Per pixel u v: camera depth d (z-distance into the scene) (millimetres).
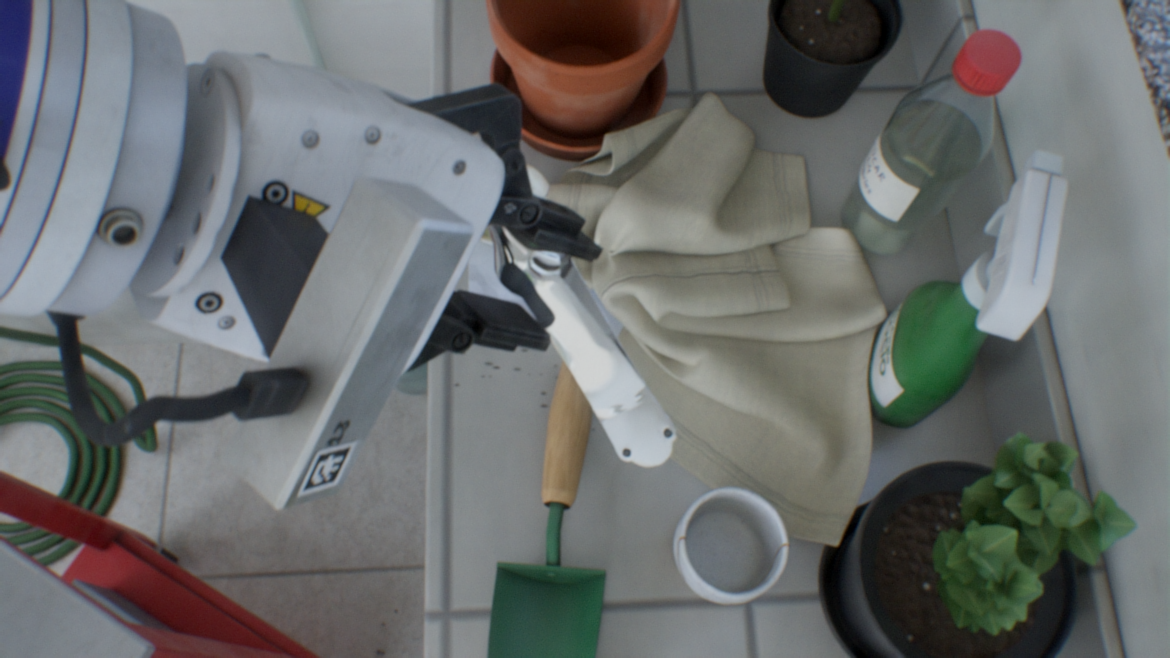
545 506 673
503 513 670
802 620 650
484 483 677
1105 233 573
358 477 1529
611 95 703
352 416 263
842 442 691
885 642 544
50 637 596
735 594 599
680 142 762
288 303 265
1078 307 605
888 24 744
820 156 783
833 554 656
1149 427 536
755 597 607
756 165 776
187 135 304
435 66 803
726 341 716
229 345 325
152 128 259
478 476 679
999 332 527
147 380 1576
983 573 464
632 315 704
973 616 499
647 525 670
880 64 818
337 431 262
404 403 1575
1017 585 462
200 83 304
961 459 695
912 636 557
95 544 1237
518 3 725
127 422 226
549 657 628
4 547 616
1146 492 540
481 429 691
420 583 1473
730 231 726
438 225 245
